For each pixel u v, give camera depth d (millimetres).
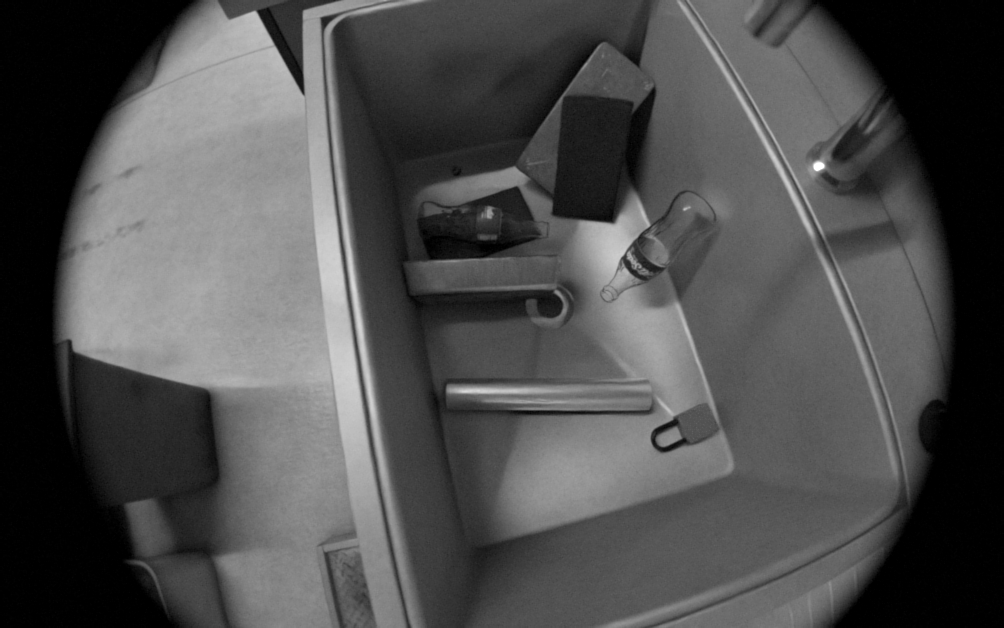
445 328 529
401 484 259
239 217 1274
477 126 558
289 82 1431
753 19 148
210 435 1066
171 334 1166
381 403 263
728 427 482
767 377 390
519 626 249
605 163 511
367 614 908
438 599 269
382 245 387
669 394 508
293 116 1385
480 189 584
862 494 275
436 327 529
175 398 960
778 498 348
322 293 280
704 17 361
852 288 285
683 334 529
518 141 606
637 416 500
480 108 526
